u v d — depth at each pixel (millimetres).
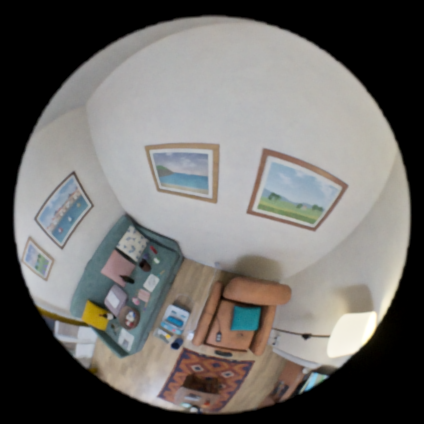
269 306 891
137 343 590
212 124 422
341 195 360
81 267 717
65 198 495
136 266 1308
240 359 686
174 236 1406
